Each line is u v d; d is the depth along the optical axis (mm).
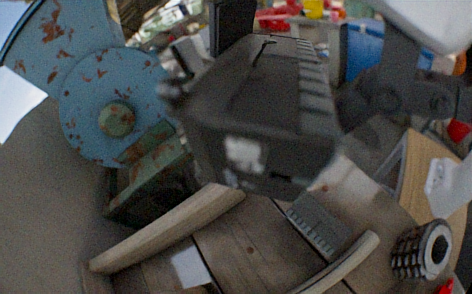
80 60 215
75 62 209
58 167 326
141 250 215
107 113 283
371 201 182
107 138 346
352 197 203
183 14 7929
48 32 115
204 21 9360
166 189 616
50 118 356
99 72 252
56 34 134
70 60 197
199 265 219
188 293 138
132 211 620
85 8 147
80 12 145
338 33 925
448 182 112
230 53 62
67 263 164
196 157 54
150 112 381
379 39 599
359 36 733
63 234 215
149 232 216
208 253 230
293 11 3267
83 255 234
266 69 52
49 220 193
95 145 332
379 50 655
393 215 146
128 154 399
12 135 144
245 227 243
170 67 4147
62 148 383
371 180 201
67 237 222
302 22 1124
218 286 188
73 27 156
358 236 160
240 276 189
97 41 217
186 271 215
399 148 387
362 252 123
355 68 961
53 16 101
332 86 1406
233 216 263
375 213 166
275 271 179
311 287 121
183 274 212
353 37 785
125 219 393
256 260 200
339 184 226
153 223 226
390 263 102
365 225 165
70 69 209
